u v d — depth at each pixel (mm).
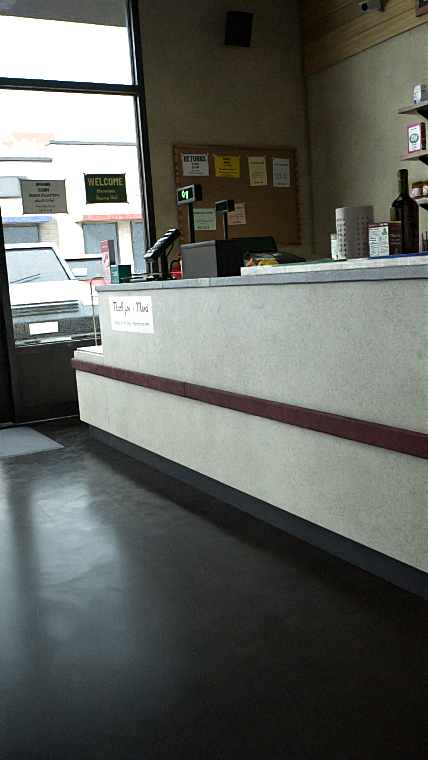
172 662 1649
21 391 4698
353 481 2006
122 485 3118
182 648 1709
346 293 1928
